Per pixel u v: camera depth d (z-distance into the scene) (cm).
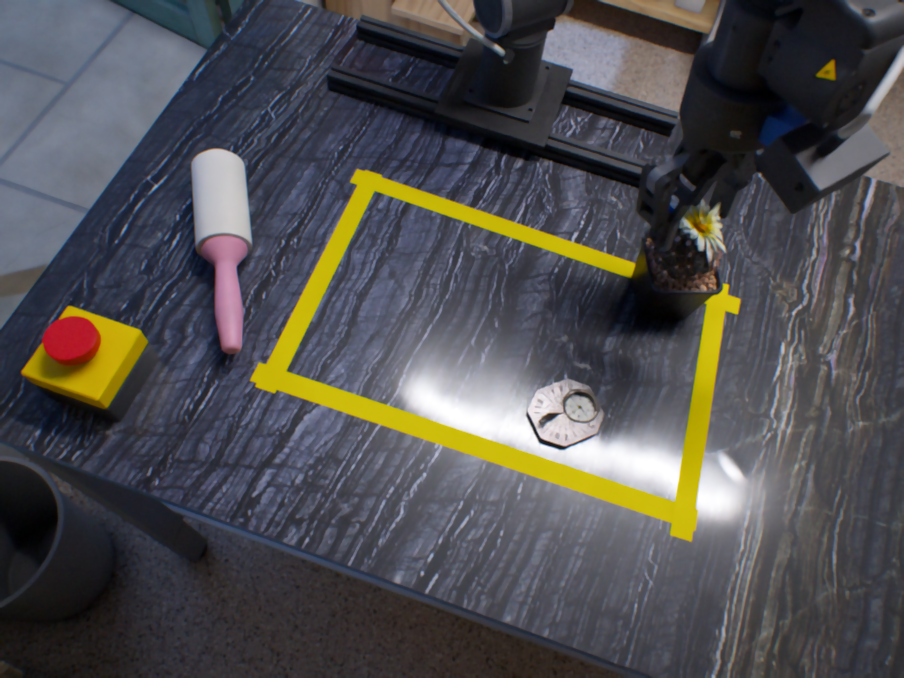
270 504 59.7
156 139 75.8
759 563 61.1
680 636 57.8
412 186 76.0
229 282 64.8
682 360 69.4
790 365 70.2
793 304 73.5
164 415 62.3
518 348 68.4
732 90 48.3
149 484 59.5
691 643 57.7
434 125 80.2
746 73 46.7
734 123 49.0
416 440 63.3
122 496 87.3
